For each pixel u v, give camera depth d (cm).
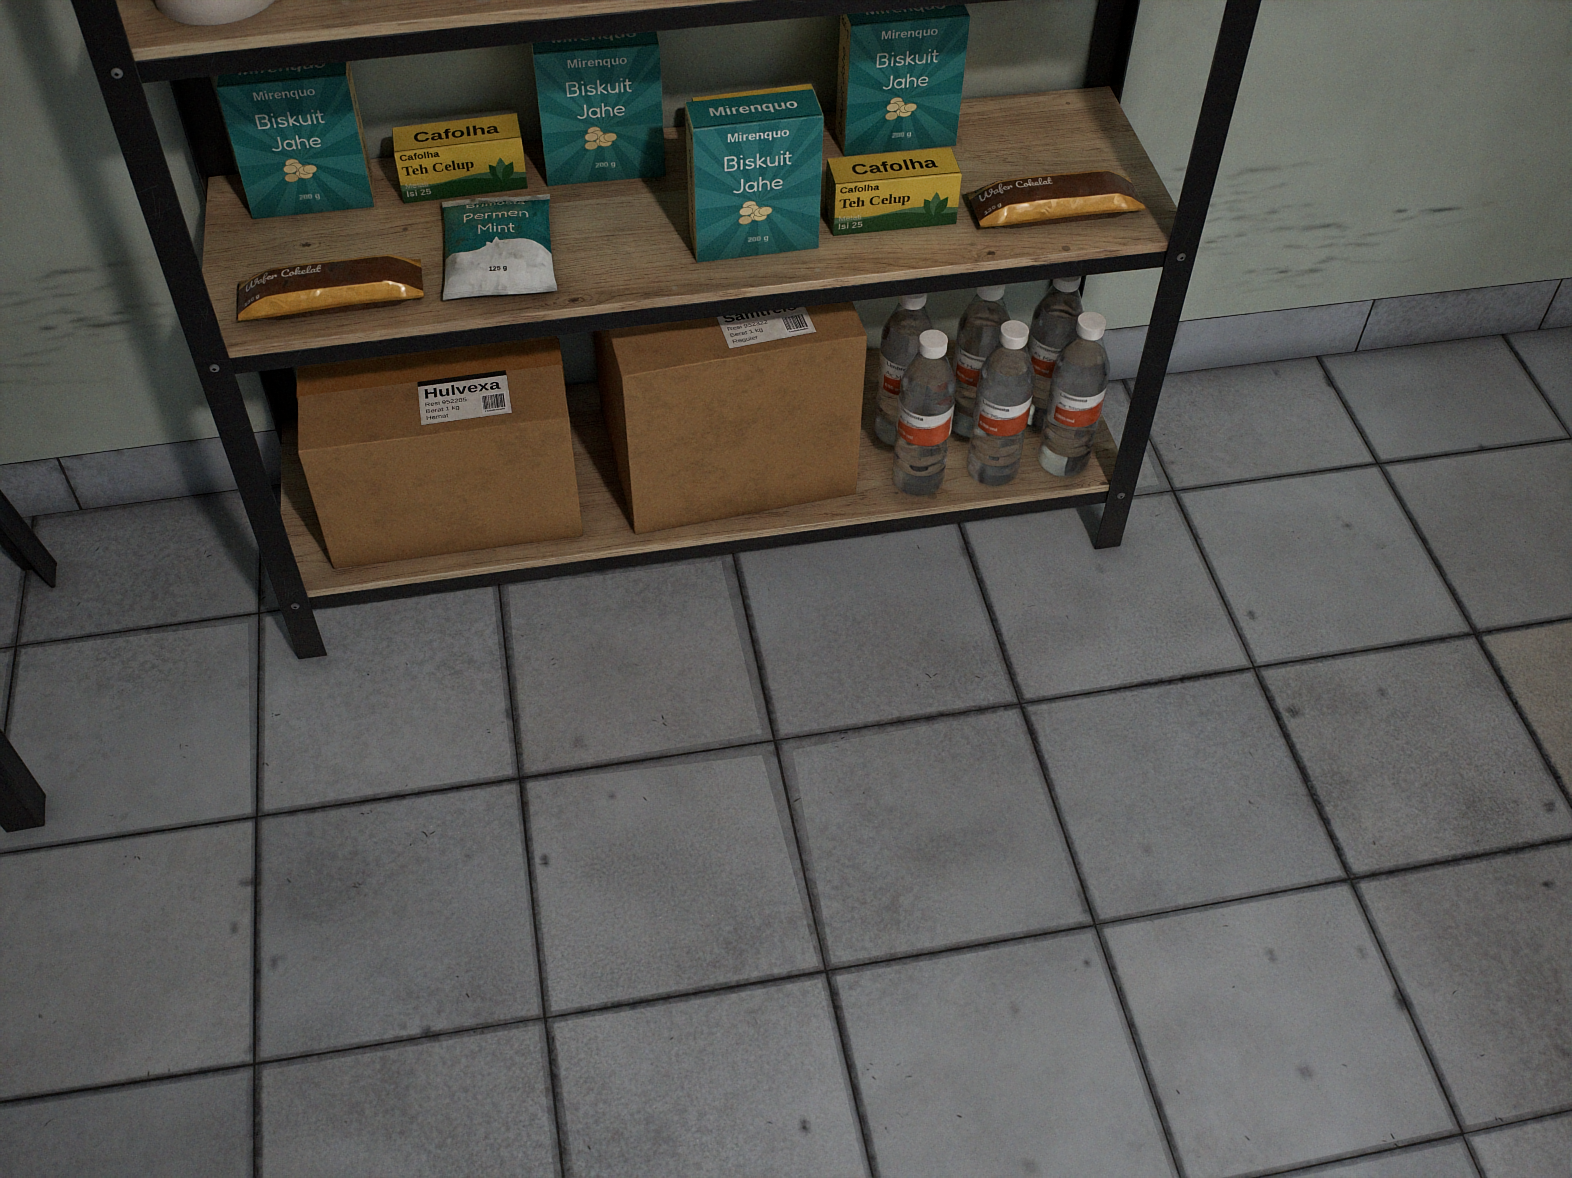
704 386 180.7
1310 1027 170.3
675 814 185.7
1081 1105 164.6
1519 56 200.7
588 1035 168.6
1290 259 220.6
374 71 173.4
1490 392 232.4
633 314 167.4
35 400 198.3
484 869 180.8
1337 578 209.6
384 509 186.3
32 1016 168.4
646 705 195.3
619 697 195.9
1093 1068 167.2
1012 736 193.3
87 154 174.1
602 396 203.3
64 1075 164.4
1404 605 207.0
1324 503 218.0
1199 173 166.6
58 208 178.4
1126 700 196.9
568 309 165.3
